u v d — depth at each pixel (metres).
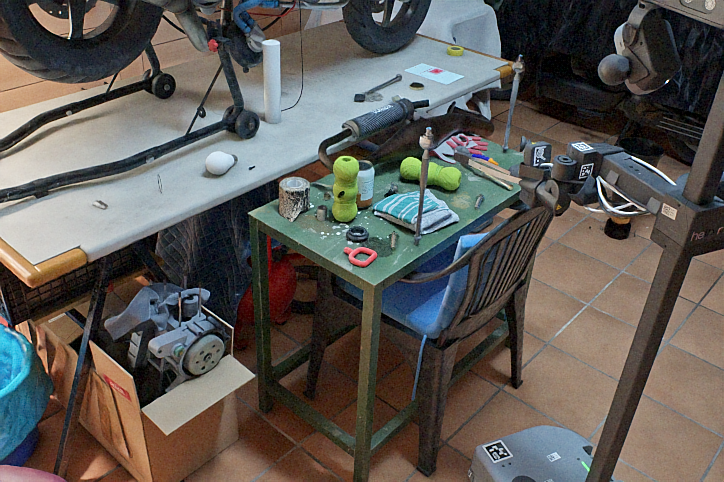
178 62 3.225
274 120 2.073
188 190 1.731
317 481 1.941
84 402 1.944
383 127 2.014
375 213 1.782
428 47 2.733
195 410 1.707
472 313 1.815
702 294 2.741
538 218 1.718
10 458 1.881
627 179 1.341
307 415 1.969
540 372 2.338
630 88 1.144
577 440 1.895
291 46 2.672
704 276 2.843
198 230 2.154
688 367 2.389
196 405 1.720
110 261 1.702
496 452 1.850
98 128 2.002
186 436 1.861
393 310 1.878
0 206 1.633
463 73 2.506
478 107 3.716
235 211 2.102
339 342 2.419
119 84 2.283
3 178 1.741
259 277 1.854
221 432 1.973
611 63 1.107
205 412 1.882
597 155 1.395
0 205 1.637
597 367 2.370
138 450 1.810
